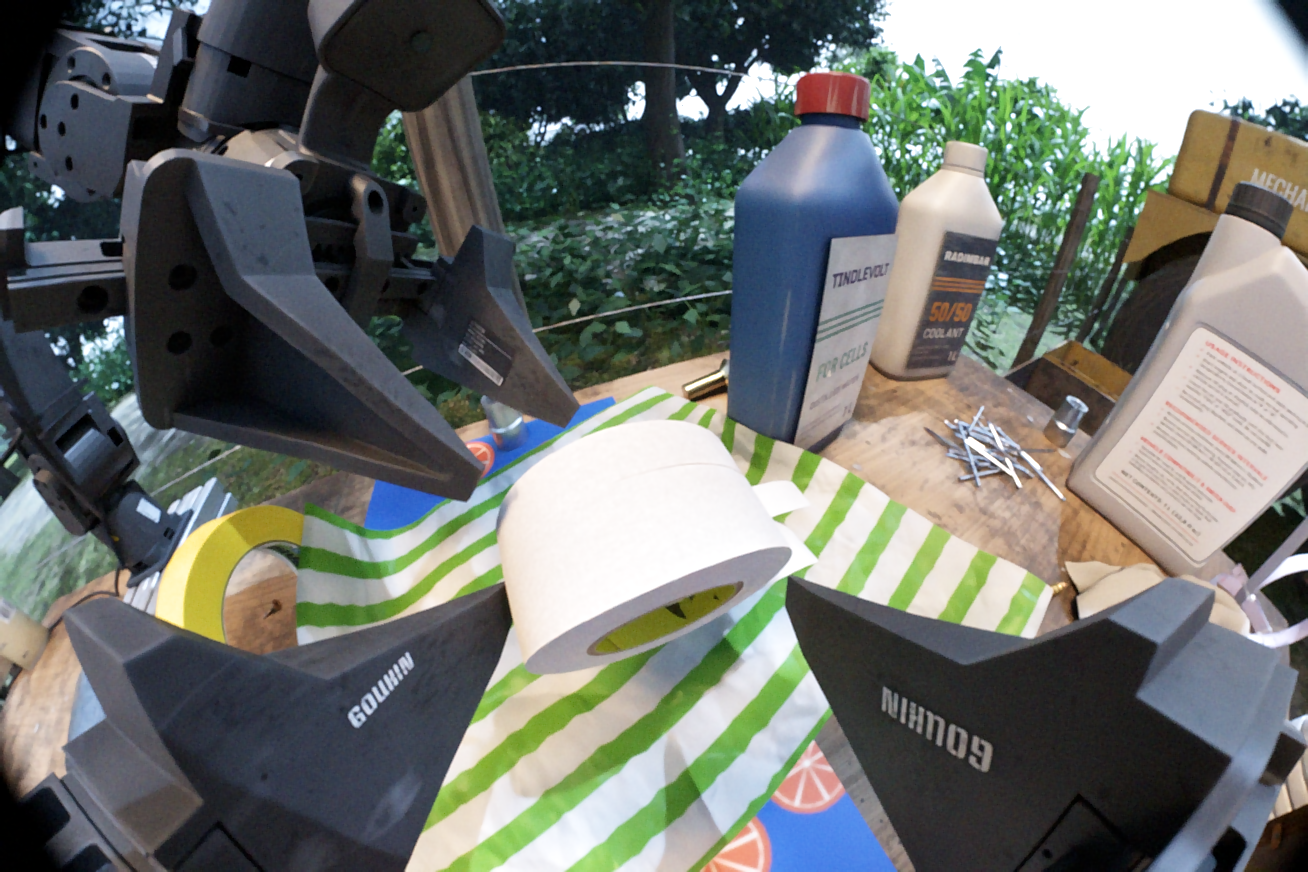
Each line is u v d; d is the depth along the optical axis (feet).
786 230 0.457
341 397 0.187
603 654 0.275
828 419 0.770
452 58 0.216
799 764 0.382
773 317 0.558
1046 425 0.846
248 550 0.312
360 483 0.840
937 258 0.795
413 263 0.366
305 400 0.187
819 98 0.385
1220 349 0.262
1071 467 0.739
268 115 0.170
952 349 1.013
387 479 0.201
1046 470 0.742
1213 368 0.284
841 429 0.877
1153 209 2.195
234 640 0.447
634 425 0.249
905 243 0.848
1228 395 0.264
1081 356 3.437
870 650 0.181
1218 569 0.372
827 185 0.413
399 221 0.310
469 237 0.348
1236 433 0.257
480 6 0.174
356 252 0.239
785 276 0.502
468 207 0.945
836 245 0.461
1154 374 0.411
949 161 0.682
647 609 0.208
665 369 1.187
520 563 0.215
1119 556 0.508
